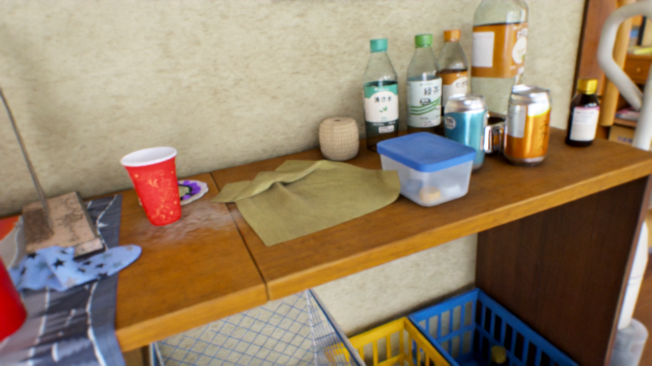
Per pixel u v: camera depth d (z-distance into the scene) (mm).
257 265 539
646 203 803
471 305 1419
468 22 1033
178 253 580
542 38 1147
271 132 922
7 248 633
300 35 876
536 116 711
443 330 1403
